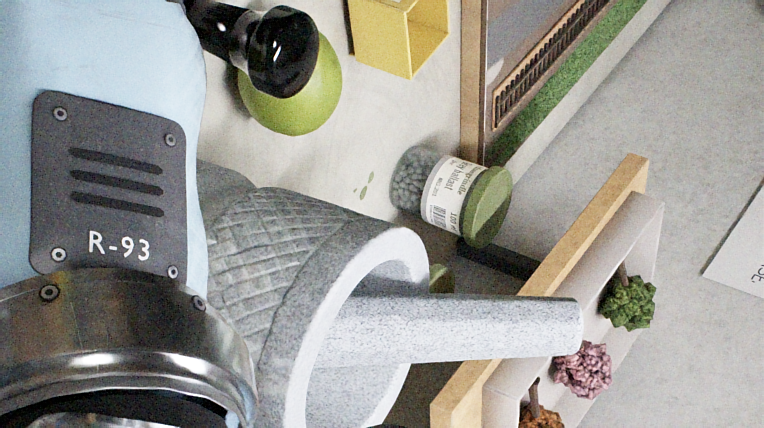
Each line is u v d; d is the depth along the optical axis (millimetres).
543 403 1081
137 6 313
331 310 711
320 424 800
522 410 1019
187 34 320
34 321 271
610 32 1311
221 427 288
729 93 1423
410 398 1138
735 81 1437
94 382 269
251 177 888
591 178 1332
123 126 303
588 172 1338
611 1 1282
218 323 290
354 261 717
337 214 752
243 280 722
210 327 286
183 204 310
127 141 303
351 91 961
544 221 1289
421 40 942
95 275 284
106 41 306
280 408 716
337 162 982
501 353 795
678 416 1127
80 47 302
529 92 1180
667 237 1275
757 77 1442
